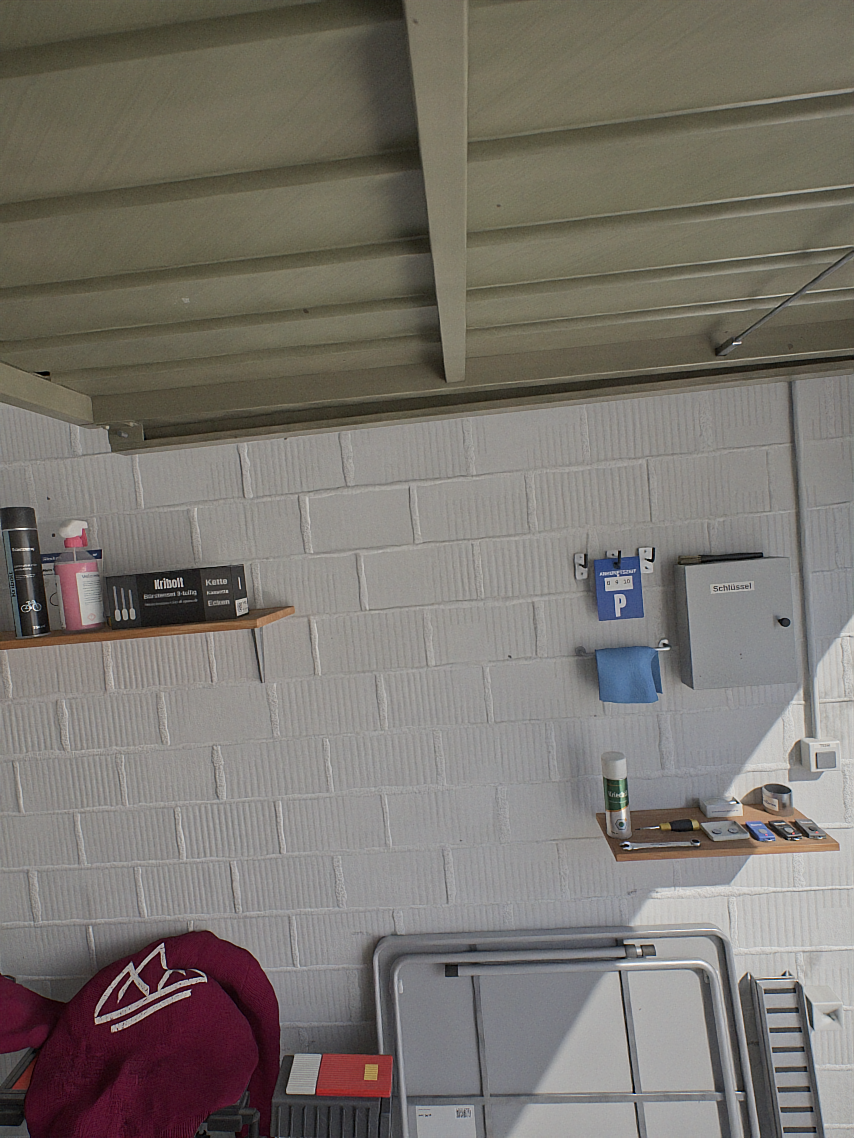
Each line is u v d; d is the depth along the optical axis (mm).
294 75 404
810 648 1285
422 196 555
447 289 669
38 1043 1239
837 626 1295
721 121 467
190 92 412
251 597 1392
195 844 1440
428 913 1406
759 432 1283
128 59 363
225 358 935
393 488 1350
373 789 1395
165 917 1455
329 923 1427
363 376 1067
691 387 1080
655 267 743
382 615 1371
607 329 958
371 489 1353
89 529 1411
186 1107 1112
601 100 450
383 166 489
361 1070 1199
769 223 656
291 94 421
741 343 1015
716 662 1246
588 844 1366
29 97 405
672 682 1329
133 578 1184
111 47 361
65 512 1414
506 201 574
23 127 432
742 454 1289
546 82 428
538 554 1335
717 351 1014
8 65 366
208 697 1415
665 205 603
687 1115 1294
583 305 850
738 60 421
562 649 1343
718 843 1177
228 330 800
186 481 1388
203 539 1393
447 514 1346
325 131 460
